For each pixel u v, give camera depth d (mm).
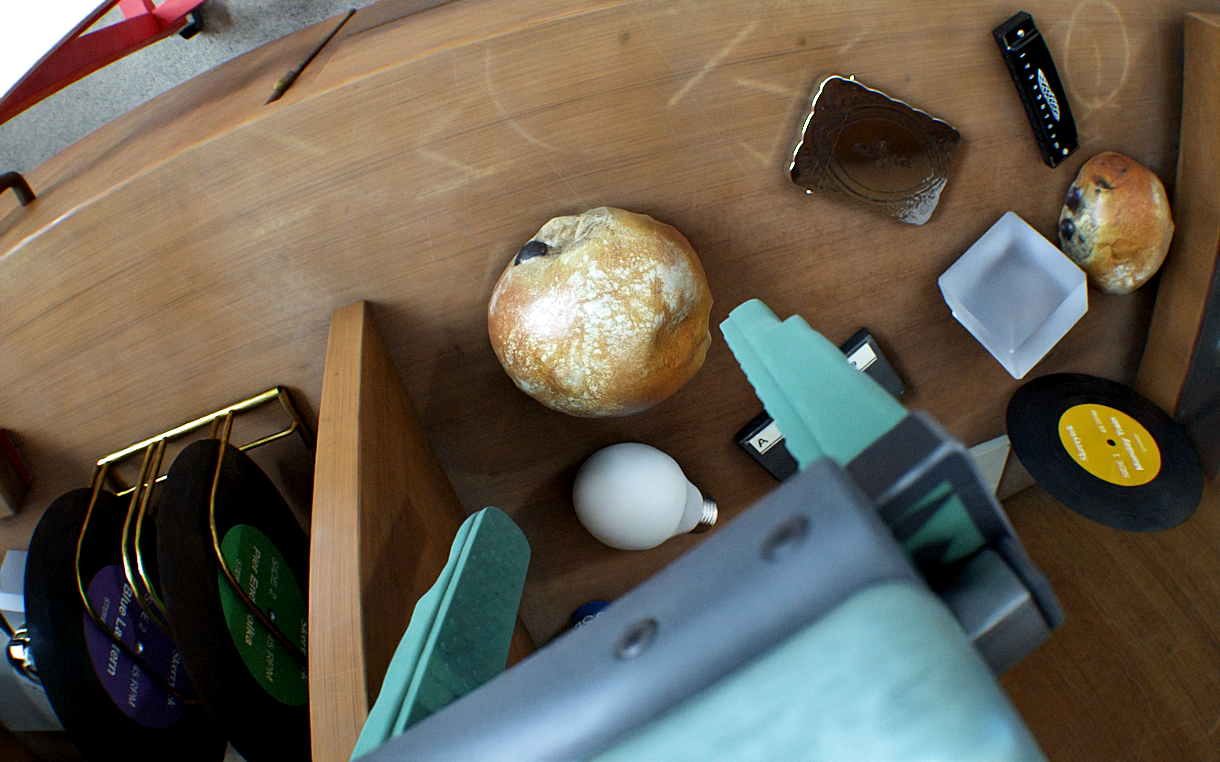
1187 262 407
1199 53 314
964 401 477
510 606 156
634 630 60
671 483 376
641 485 365
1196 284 404
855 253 380
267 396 330
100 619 264
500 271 334
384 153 287
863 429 81
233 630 257
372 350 303
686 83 304
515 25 273
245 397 332
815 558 51
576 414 337
